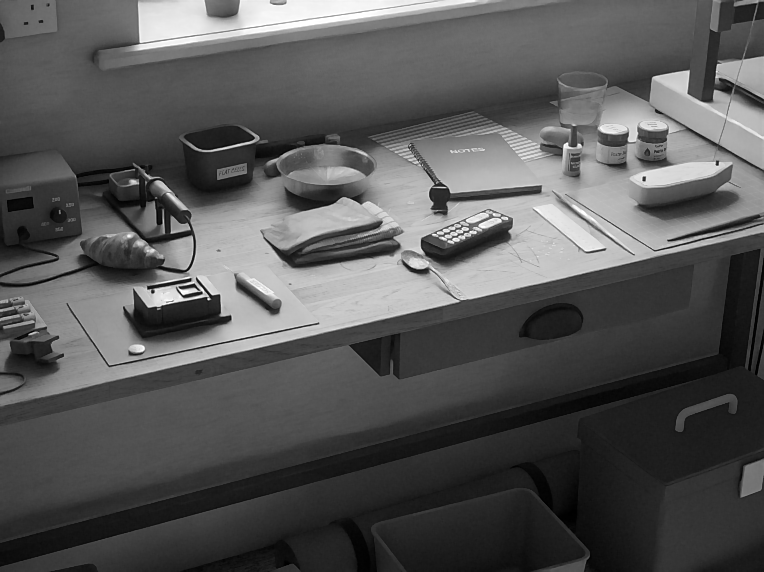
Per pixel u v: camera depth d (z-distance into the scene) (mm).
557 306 2385
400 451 3077
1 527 2847
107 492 2917
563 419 3329
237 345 2172
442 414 3199
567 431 3347
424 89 2879
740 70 2832
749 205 2581
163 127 2680
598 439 2965
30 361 2125
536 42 2947
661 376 3311
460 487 3102
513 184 2607
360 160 2632
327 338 2212
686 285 2488
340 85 2799
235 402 2965
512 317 2358
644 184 2540
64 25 2534
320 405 3055
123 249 2326
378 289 2316
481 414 3244
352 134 2800
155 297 2209
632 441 2938
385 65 2824
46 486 2855
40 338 2115
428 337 2303
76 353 2145
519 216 2533
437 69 2875
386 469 3169
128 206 2515
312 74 2766
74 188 2420
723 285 3405
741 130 2712
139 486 2943
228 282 2321
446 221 2512
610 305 2434
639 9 3021
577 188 2628
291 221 2451
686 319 3396
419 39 2834
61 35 2539
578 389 3335
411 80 2860
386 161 2705
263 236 2454
